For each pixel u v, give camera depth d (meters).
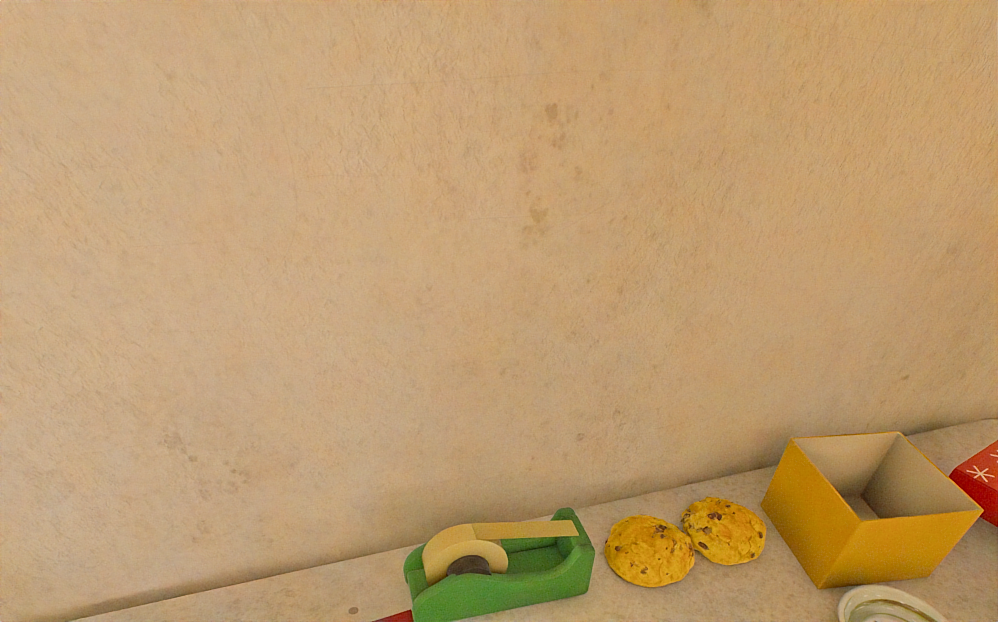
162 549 0.456
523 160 0.361
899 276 0.554
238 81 0.289
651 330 0.488
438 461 0.498
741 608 0.501
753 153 0.415
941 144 0.469
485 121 0.340
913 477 0.550
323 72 0.298
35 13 0.250
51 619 0.462
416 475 0.500
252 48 0.283
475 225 0.377
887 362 0.637
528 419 0.504
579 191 0.387
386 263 0.373
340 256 0.360
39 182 0.287
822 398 0.638
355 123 0.318
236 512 0.458
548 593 0.479
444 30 0.305
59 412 0.361
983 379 0.735
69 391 0.355
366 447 0.462
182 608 0.460
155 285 0.334
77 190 0.294
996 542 0.587
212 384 0.384
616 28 0.332
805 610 0.504
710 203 0.429
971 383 0.731
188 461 0.414
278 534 0.488
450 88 0.323
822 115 0.414
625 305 0.461
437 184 0.353
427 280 0.390
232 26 0.275
